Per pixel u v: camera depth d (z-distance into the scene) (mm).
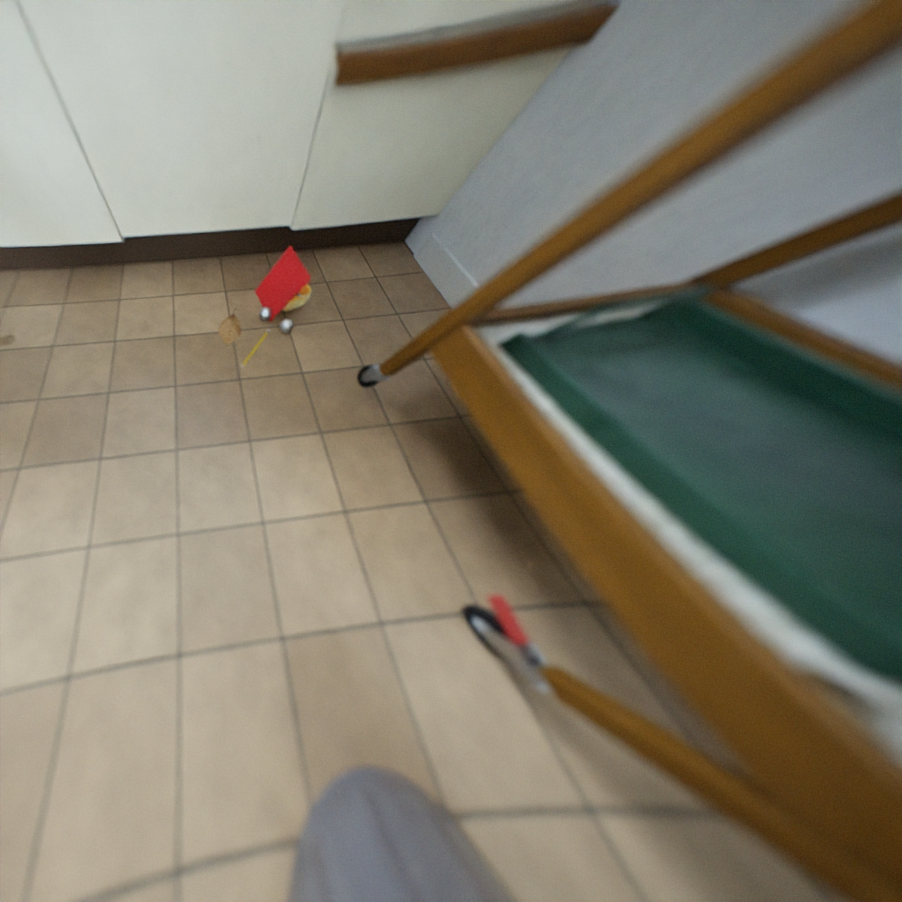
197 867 286
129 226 619
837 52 154
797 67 160
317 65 429
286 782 307
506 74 481
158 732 324
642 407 277
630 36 422
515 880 288
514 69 478
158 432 513
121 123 459
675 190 196
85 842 294
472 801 306
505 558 409
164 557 410
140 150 493
